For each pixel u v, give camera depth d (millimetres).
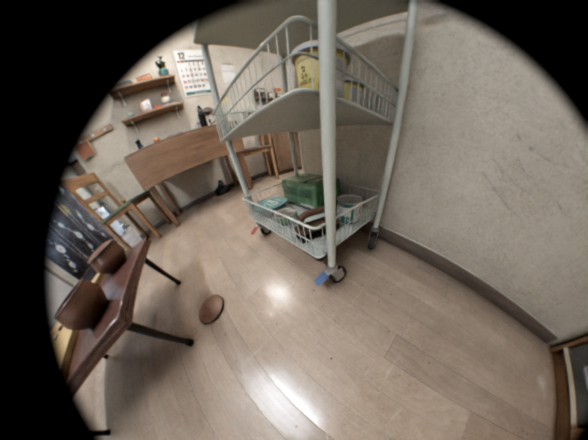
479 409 171
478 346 275
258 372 260
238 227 678
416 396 225
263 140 1220
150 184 447
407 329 330
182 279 432
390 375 261
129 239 919
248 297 391
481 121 127
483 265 334
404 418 197
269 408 211
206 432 144
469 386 214
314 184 383
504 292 312
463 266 393
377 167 383
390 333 326
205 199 1265
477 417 160
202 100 529
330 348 305
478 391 200
